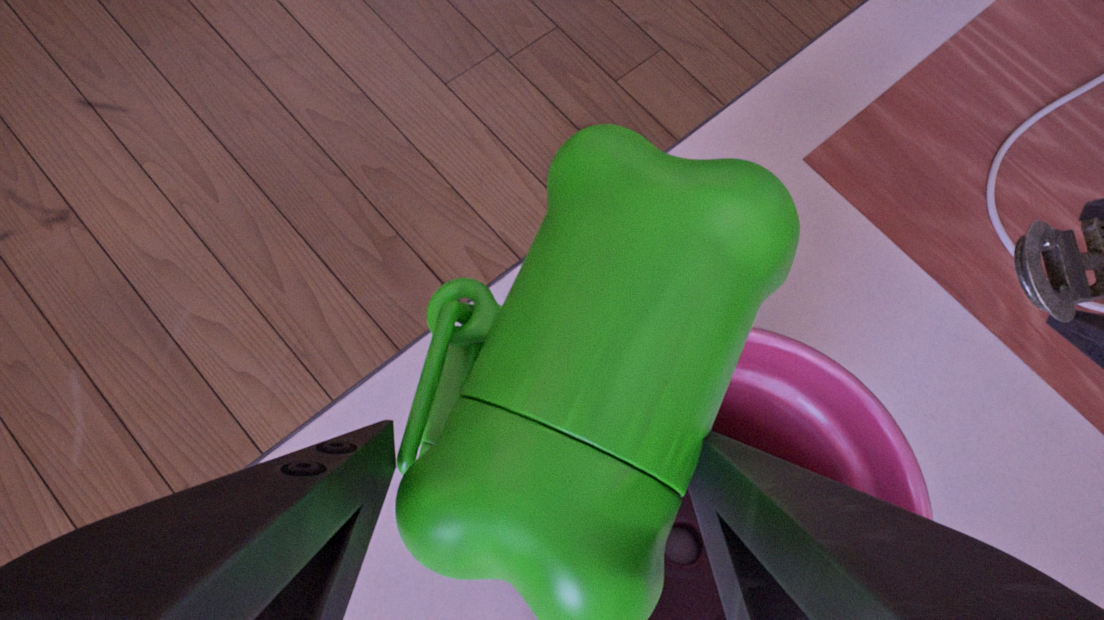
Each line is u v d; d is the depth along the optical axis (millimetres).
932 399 463
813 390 347
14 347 1169
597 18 1493
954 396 465
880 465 332
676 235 129
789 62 546
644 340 125
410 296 1254
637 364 124
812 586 92
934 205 512
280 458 116
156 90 1350
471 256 1289
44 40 1367
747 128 522
